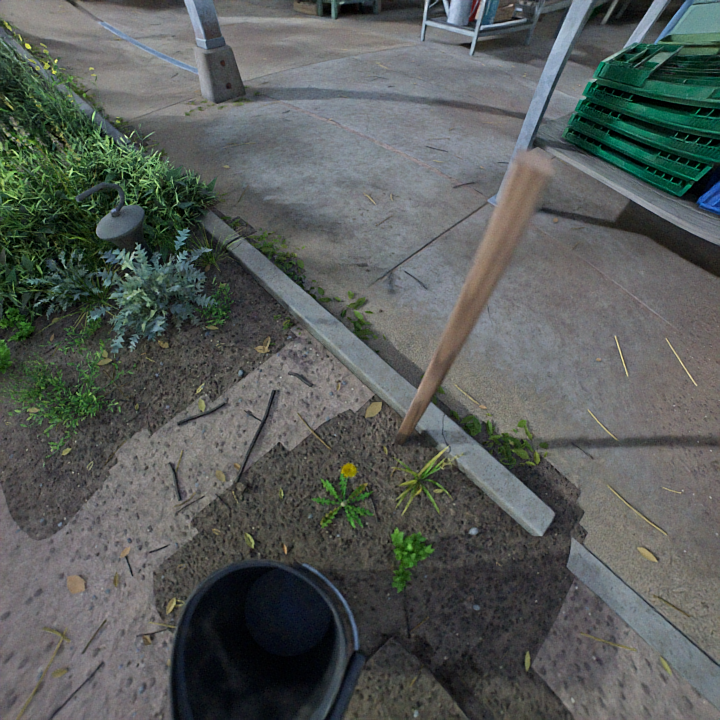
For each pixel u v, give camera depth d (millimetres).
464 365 729
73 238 821
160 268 769
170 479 576
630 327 811
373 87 1651
